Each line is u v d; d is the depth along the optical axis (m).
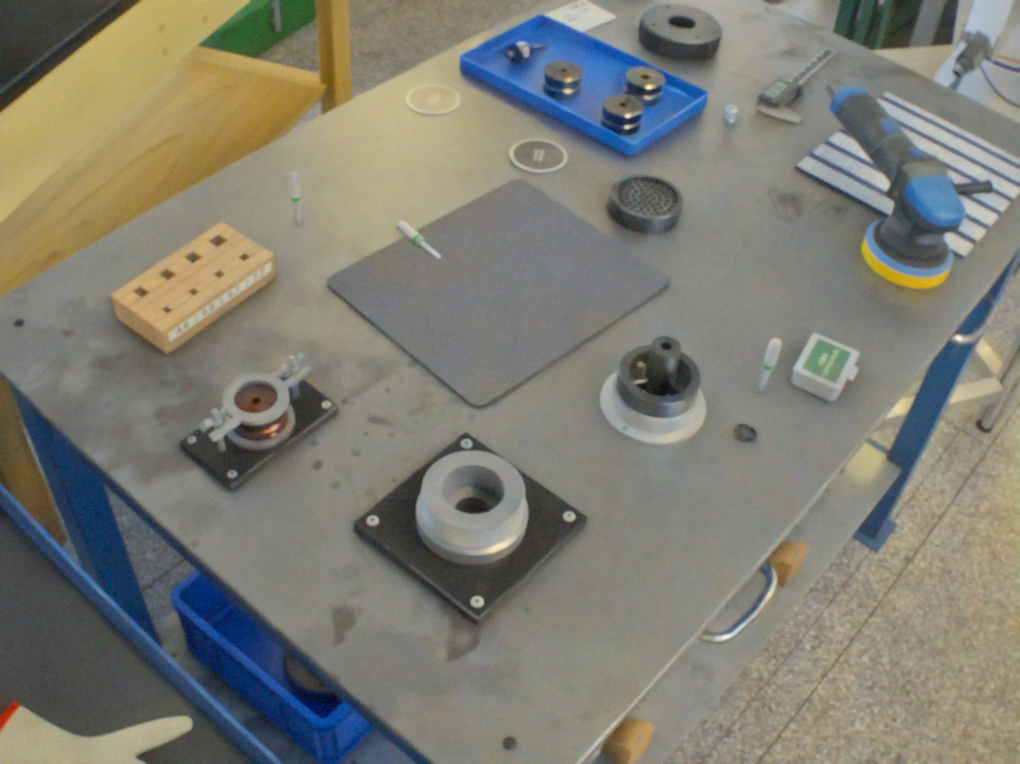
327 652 0.863
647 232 1.228
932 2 2.373
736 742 1.738
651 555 0.944
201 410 1.020
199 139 2.102
